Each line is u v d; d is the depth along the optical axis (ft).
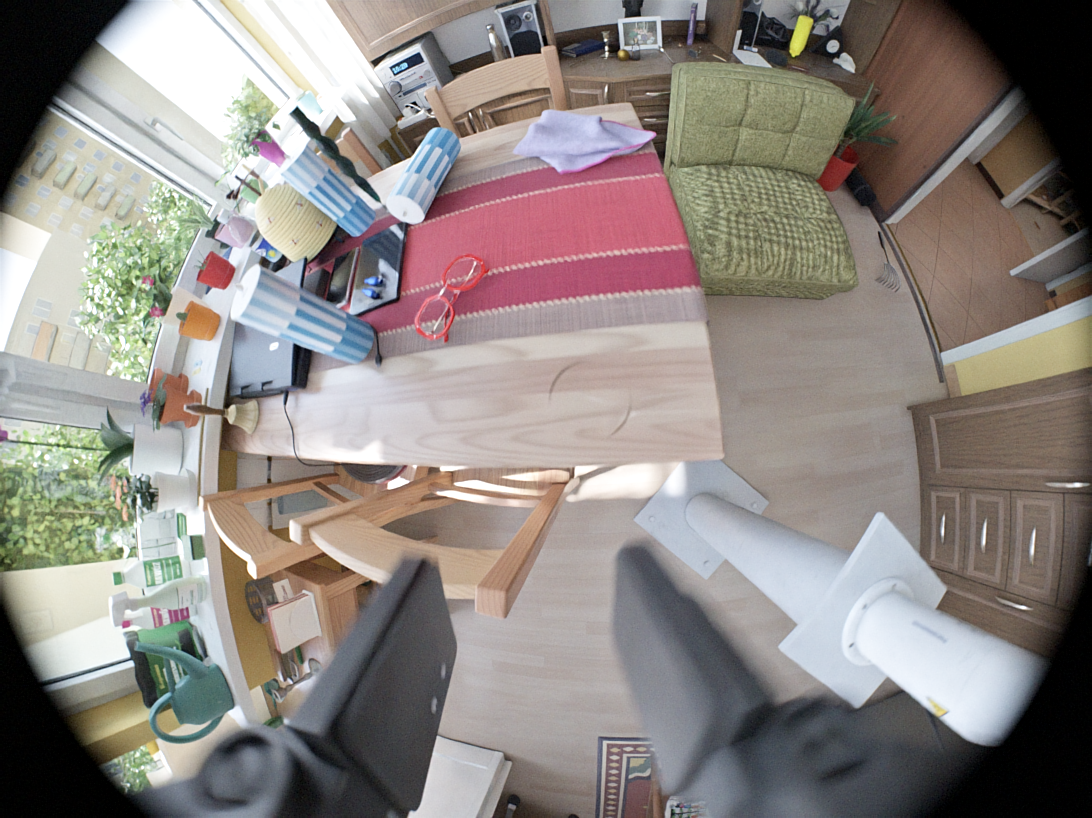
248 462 2.038
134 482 0.893
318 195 1.215
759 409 2.995
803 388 2.879
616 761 2.394
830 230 2.221
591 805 2.222
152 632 0.880
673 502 3.031
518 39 2.457
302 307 0.942
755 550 1.429
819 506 2.580
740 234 2.523
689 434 0.953
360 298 1.424
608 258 1.144
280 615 1.390
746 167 2.632
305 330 0.995
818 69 1.835
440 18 1.931
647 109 2.936
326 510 1.111
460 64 3.172
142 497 0.963
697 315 1.003
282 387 1.382
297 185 1.099
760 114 1.933
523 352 1.159
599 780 2.342
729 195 2.590
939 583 0.498
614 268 1.130
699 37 2.381
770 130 2.066
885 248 2.635
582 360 1.095
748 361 3.121
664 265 1.079
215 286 1.637
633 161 1.218
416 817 1.486
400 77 2.616
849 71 1.693
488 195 1.388
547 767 2.575
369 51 2.146
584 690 2.805
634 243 1.130
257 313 0.779
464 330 1.240
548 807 2.333
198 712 0.691
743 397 3.070
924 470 2.078
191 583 1.095
